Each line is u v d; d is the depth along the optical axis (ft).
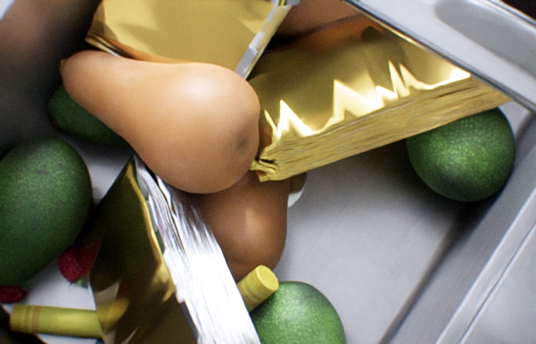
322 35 2.010
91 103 1.856
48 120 2.060
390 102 1.838
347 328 2.050
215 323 1.712
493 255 1.598
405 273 2.072
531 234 1.601
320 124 1.860
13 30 1.754
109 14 1.885
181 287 1.724
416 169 1.976
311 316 1.890
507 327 1.569
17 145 1.958
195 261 1.774
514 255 1.598
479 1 0.971
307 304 1.901
